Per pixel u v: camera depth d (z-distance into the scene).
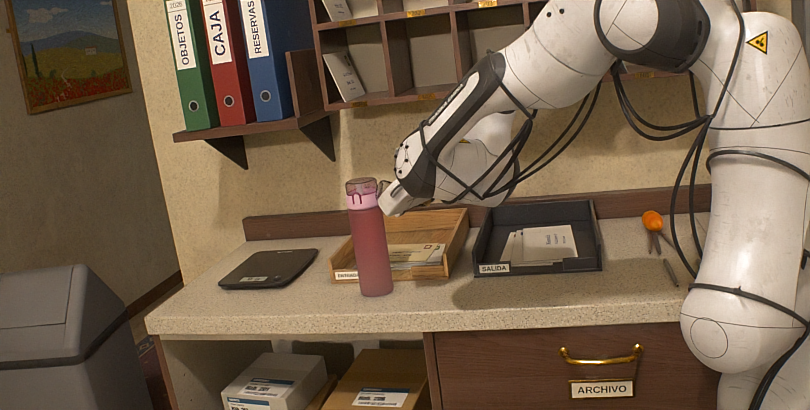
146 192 4.084
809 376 0.674
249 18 1.363
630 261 1.282
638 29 0.624
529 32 0.811
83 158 3.525
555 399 1.191
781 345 0.613
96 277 2.012
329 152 1.670
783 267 0.609
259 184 1.779
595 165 1.576
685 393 1.135
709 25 0.608
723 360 0.618
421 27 1.569
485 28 1.538
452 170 0.934
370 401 1.383
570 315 1.128
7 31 3.008
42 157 3.217
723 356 0.615
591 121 1.551
